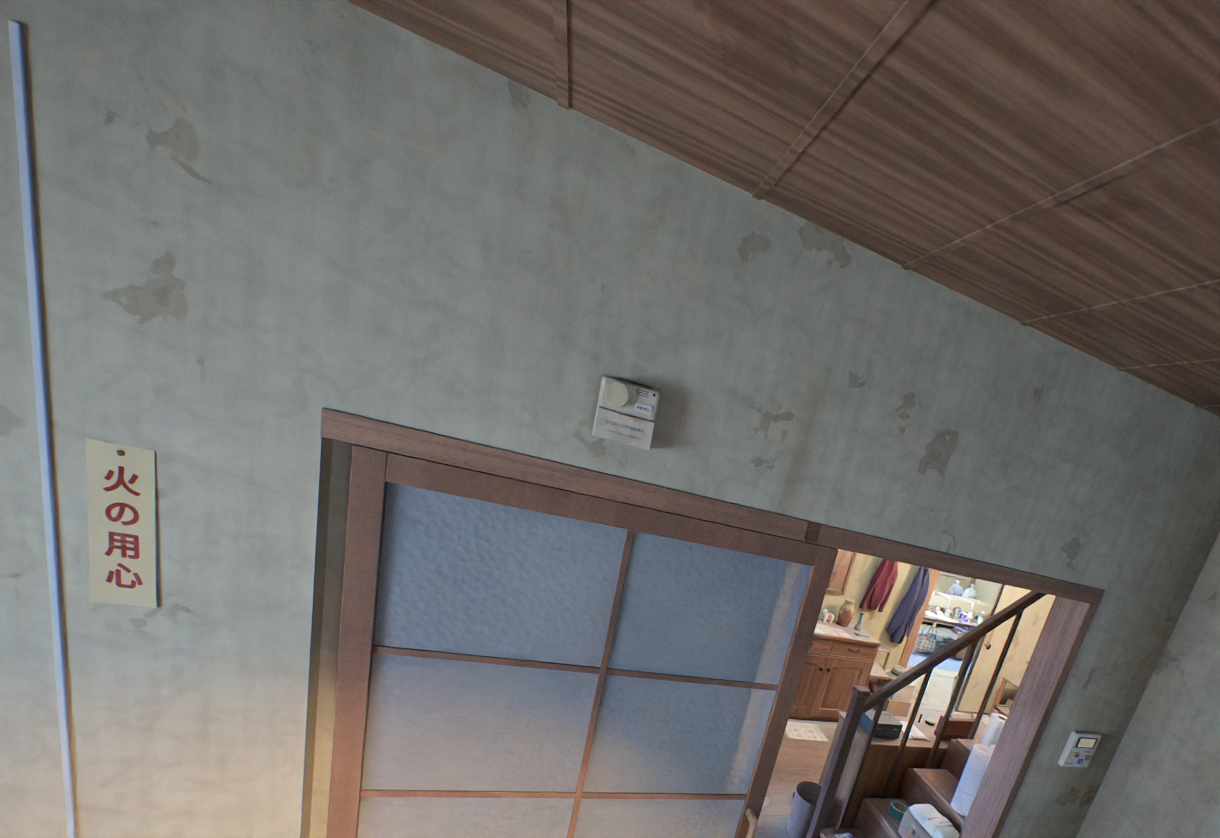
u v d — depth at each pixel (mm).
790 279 980
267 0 676
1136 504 1439
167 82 671
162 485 790
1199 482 1491
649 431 944
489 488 935
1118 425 1334
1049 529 1368
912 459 1178
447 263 815
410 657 992
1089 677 1601
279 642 901
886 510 1197
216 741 917
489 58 738
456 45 729
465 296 835
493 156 793
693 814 1313
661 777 1250
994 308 1122
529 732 1112
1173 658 1646
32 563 771
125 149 677
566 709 1122
